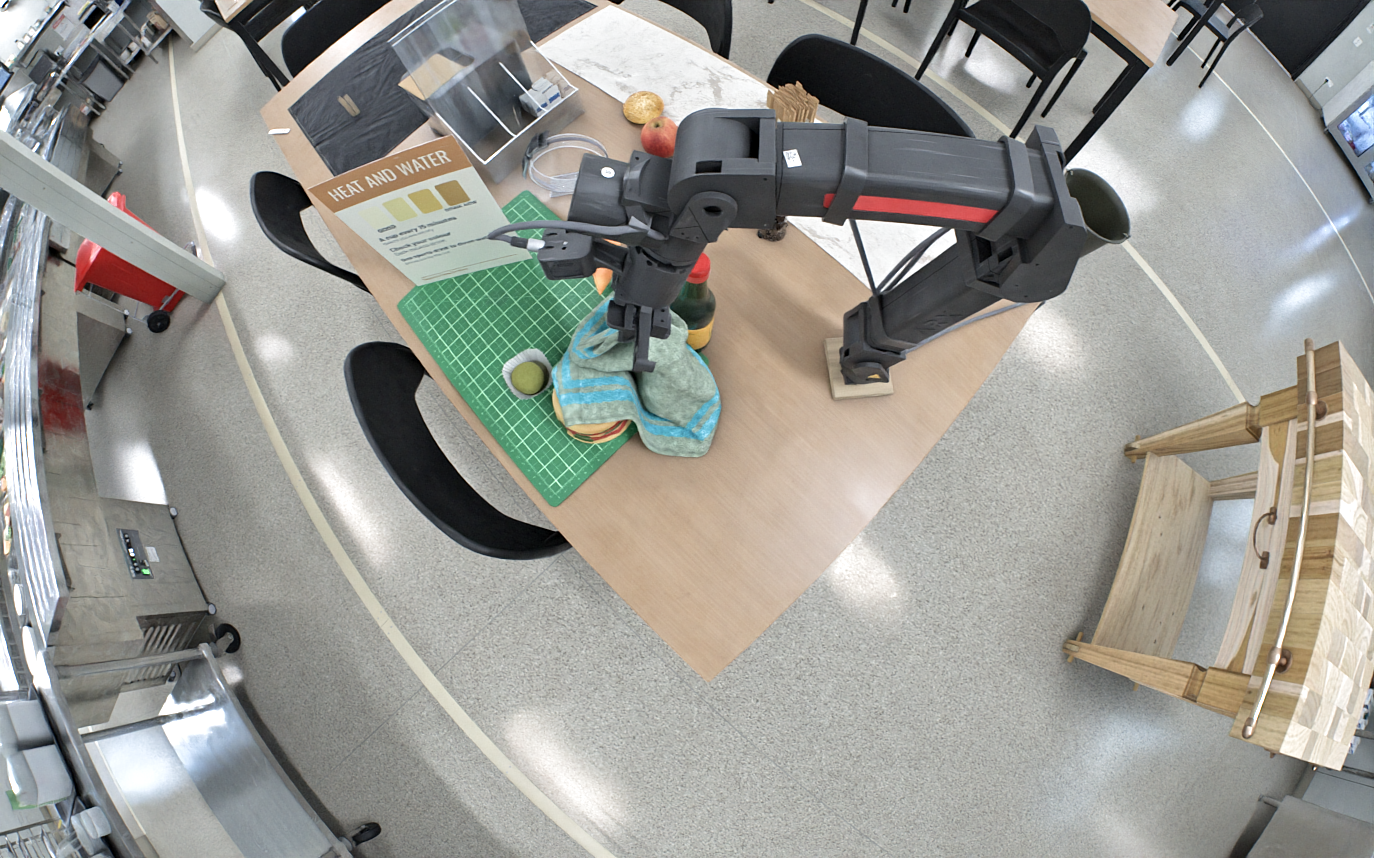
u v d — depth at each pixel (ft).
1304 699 1.106
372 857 3.806
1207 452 4.291
